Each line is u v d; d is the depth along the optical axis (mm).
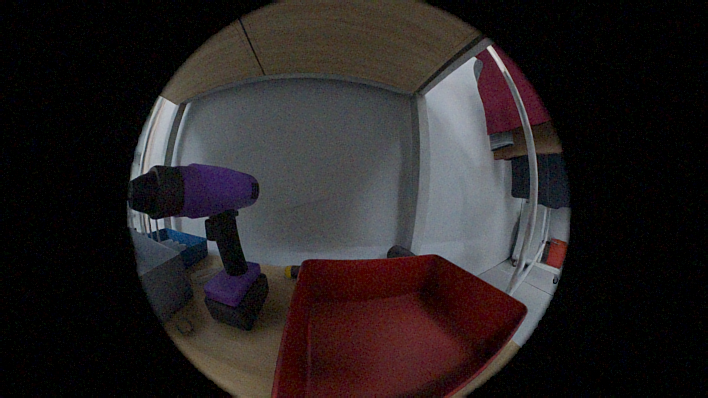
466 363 59
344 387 63
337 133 360
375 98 362
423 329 139
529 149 108
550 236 420
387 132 382
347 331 147
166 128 202
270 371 66
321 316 171
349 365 92
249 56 133
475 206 487
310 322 155
